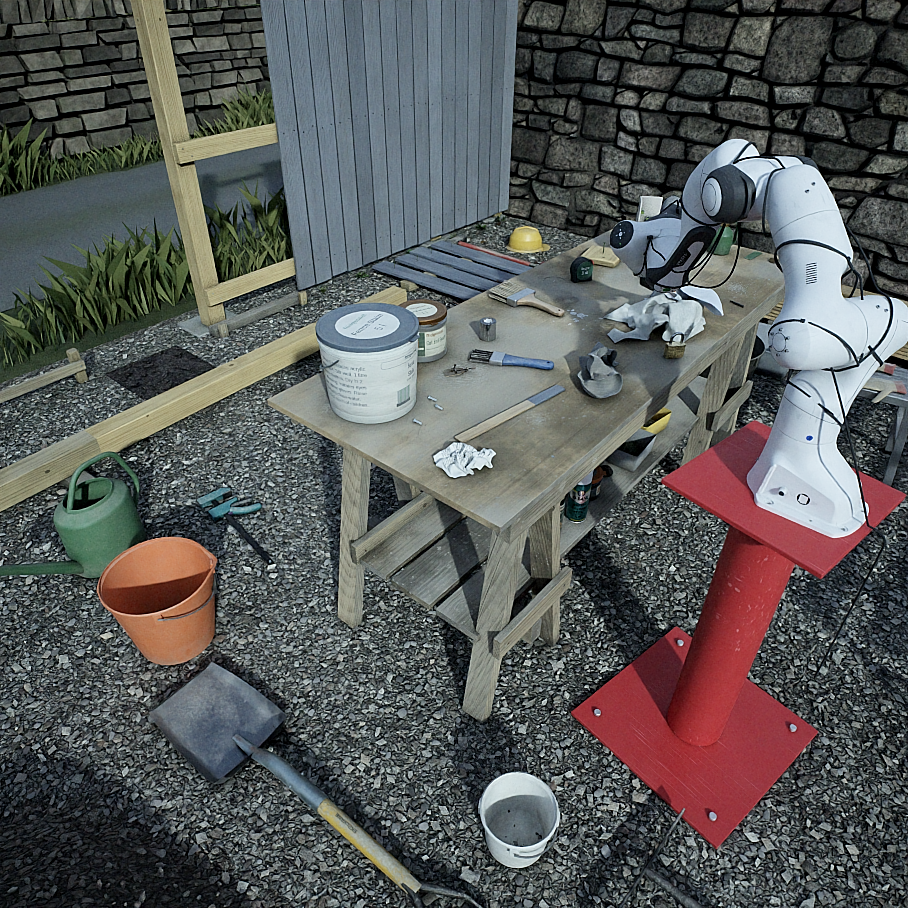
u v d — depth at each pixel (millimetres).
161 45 2929
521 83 4734
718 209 1239
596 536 2432
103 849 1496
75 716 1844
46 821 1587
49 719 1834
